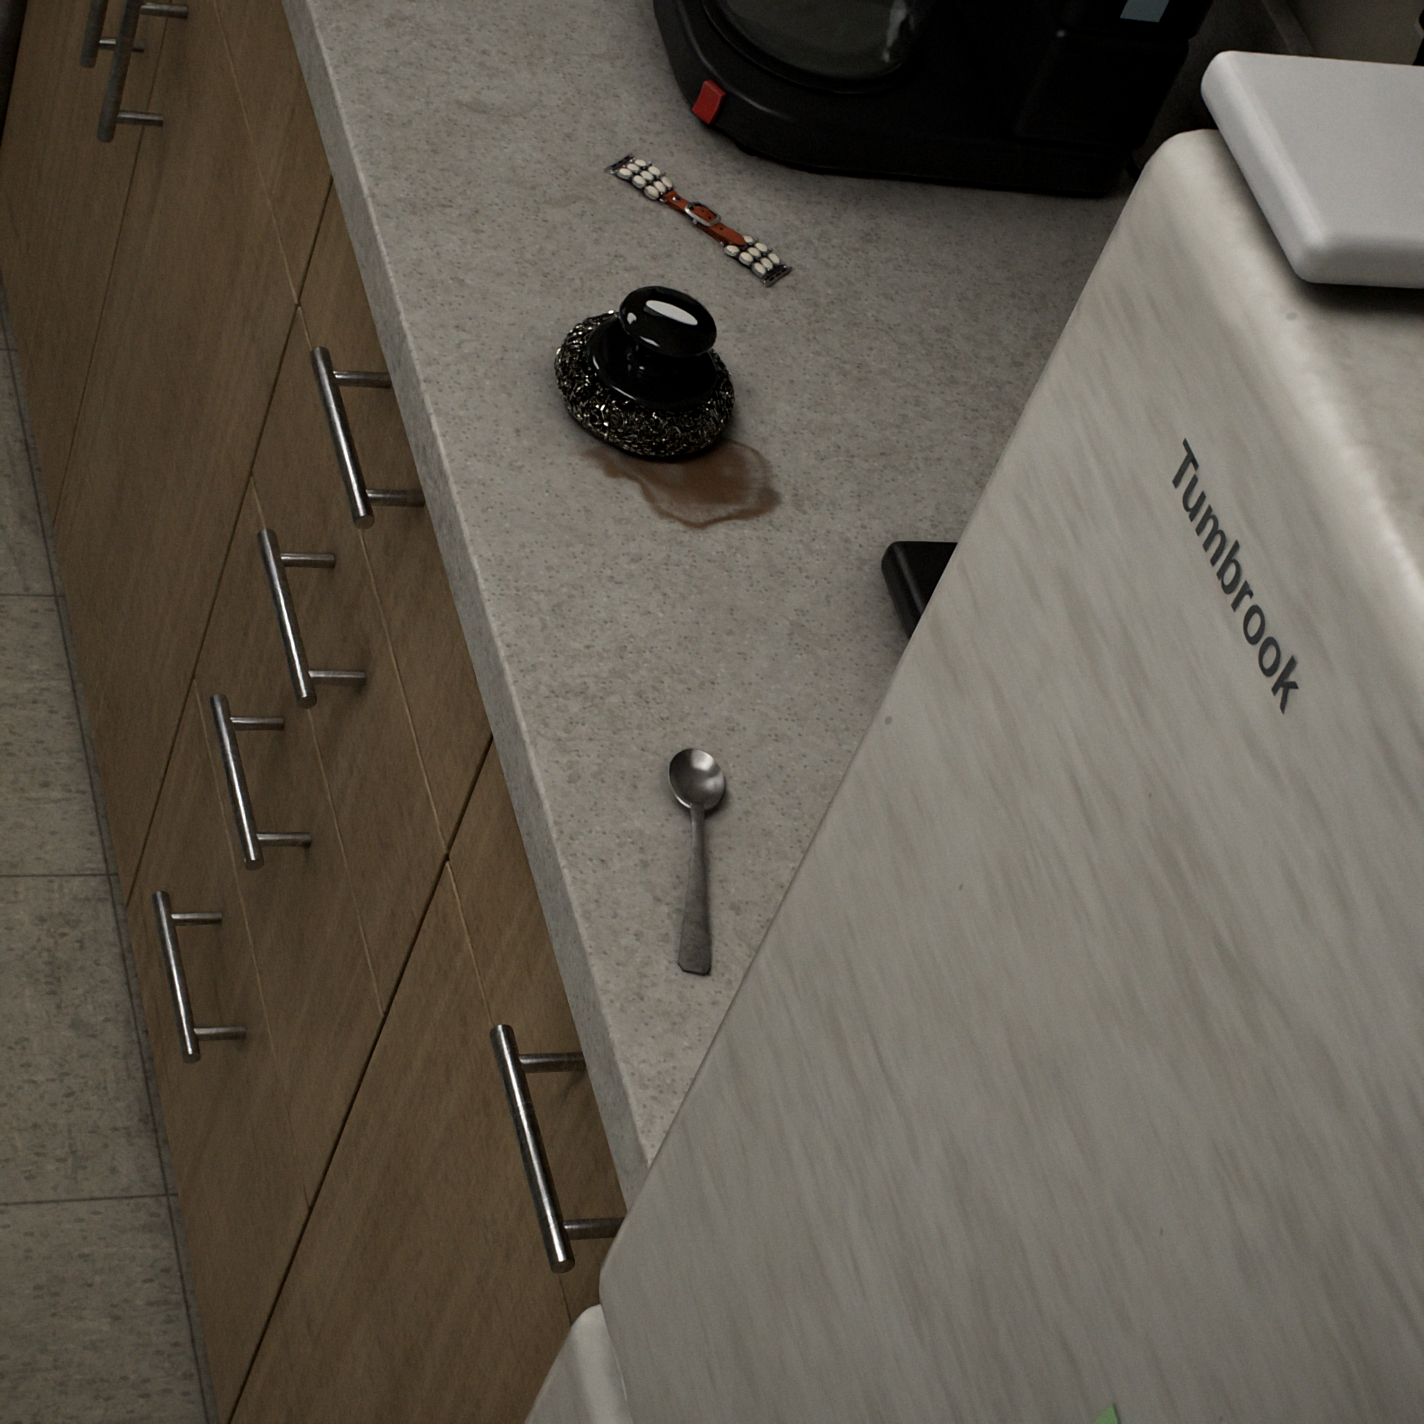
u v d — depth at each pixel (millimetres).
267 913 2208
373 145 1964
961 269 2053
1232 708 767
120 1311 2462
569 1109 1692
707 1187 1046
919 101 2087
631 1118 1546
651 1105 1550
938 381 1973
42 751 2793
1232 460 768
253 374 2246
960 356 1995
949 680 896
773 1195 1000
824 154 2056
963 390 1974
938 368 1981
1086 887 828
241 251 2274
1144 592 803
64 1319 2445
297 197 2150
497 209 1959
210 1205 2334
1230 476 768
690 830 1673
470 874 1835
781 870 1673
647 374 1844
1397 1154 707
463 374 1853
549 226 1963
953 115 2088
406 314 1873
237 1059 2273
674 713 1725
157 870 2482
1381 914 713
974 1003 882
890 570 1817
